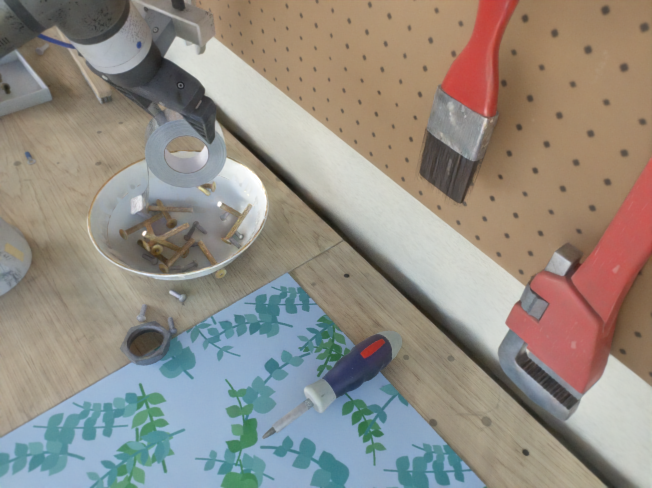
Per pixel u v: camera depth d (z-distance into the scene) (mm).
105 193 729
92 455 563
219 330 668
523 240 469
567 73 368
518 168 438
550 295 389
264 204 725
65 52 1069
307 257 753
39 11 399
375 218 754
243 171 769
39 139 892
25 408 594
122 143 895
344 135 614
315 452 575
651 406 525
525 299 413
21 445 566
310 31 576
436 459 576
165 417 592
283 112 831
